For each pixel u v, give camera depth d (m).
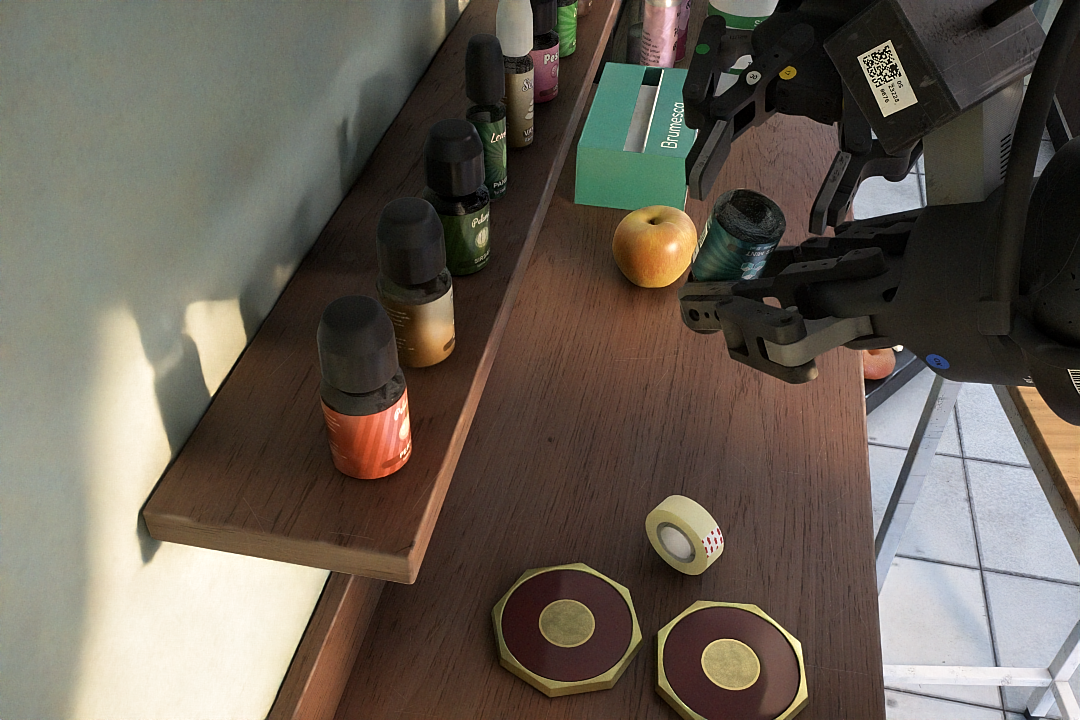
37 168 0.308
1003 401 1.052
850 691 0.661
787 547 0.749
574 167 1.156
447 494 0.783
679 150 1.048
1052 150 3.175
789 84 0.519
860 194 2.966
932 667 1.639
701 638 0.679
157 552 0.416
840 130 0.519
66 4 0.311
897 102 0.336
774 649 0.674
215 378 0.445
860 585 0.724
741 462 0.813
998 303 0.314
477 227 0.496
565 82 0.679
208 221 0.419
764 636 0.681
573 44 0.704
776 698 0.647
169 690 0.445
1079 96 3.029
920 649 1.815
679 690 0.650
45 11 0.302
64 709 0.365
